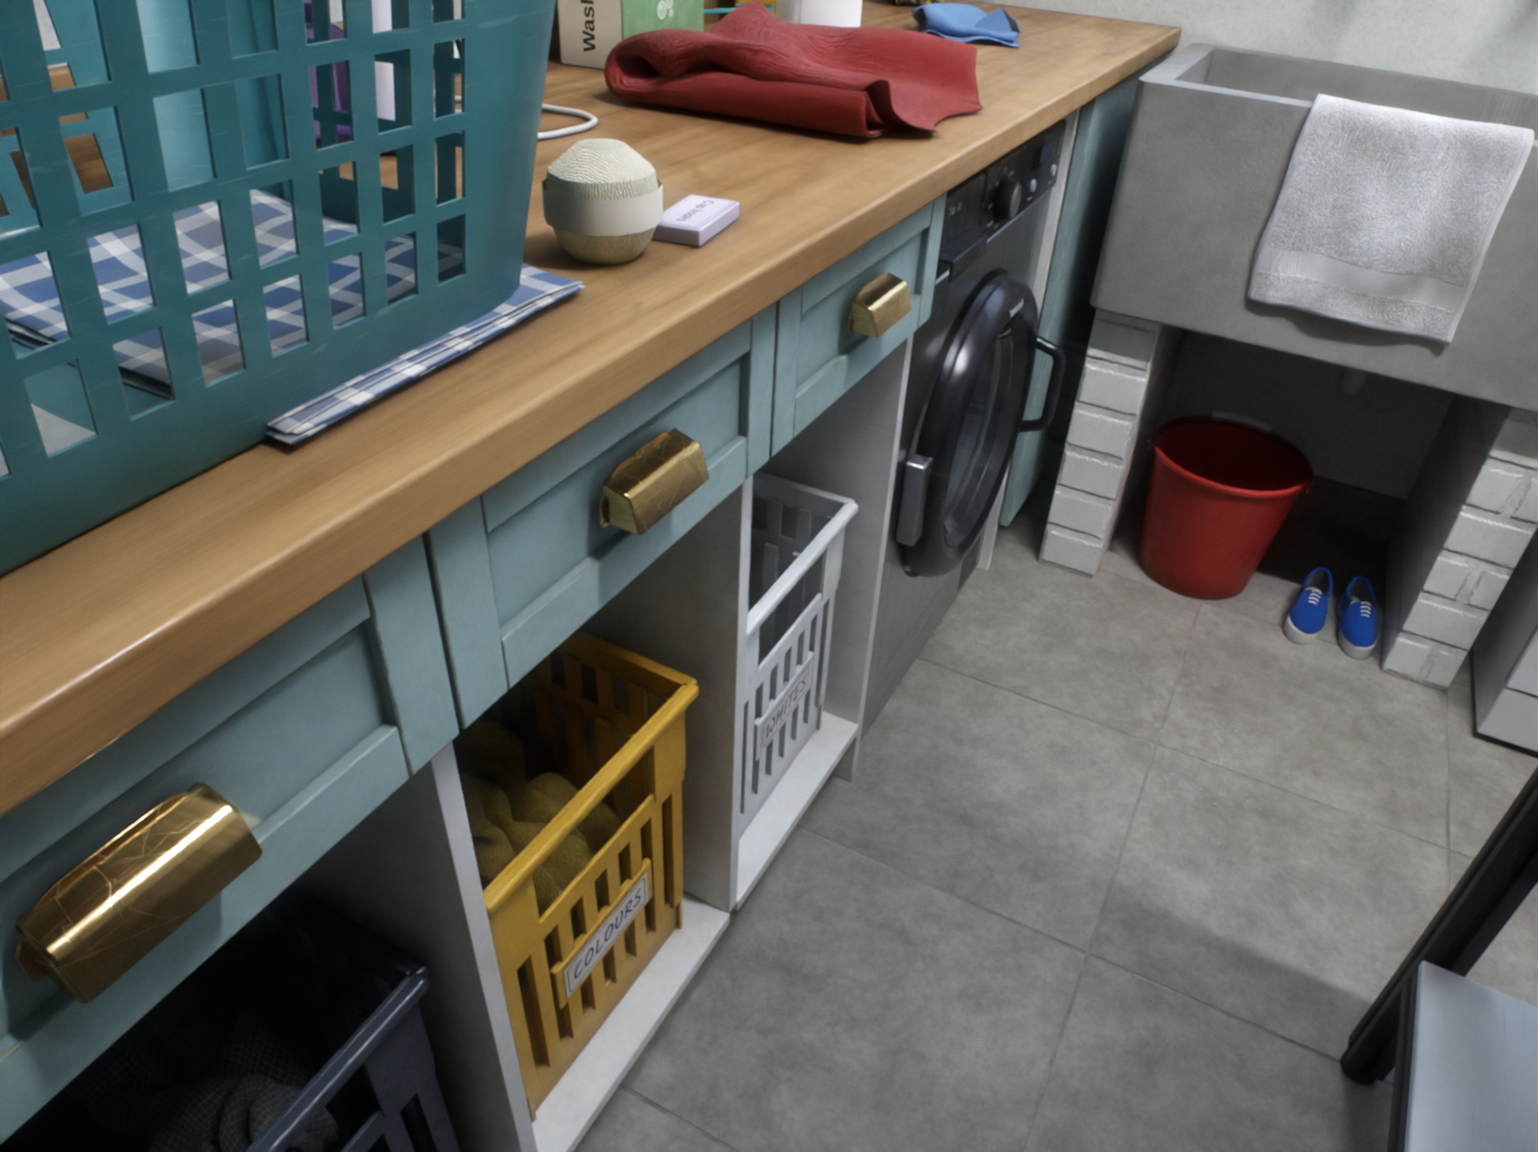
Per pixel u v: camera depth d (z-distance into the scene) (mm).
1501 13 1611
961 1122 1109
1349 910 1358
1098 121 1535
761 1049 1169
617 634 1019
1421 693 1730
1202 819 1481
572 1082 1009
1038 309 1661
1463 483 1616
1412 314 1432
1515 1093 913
